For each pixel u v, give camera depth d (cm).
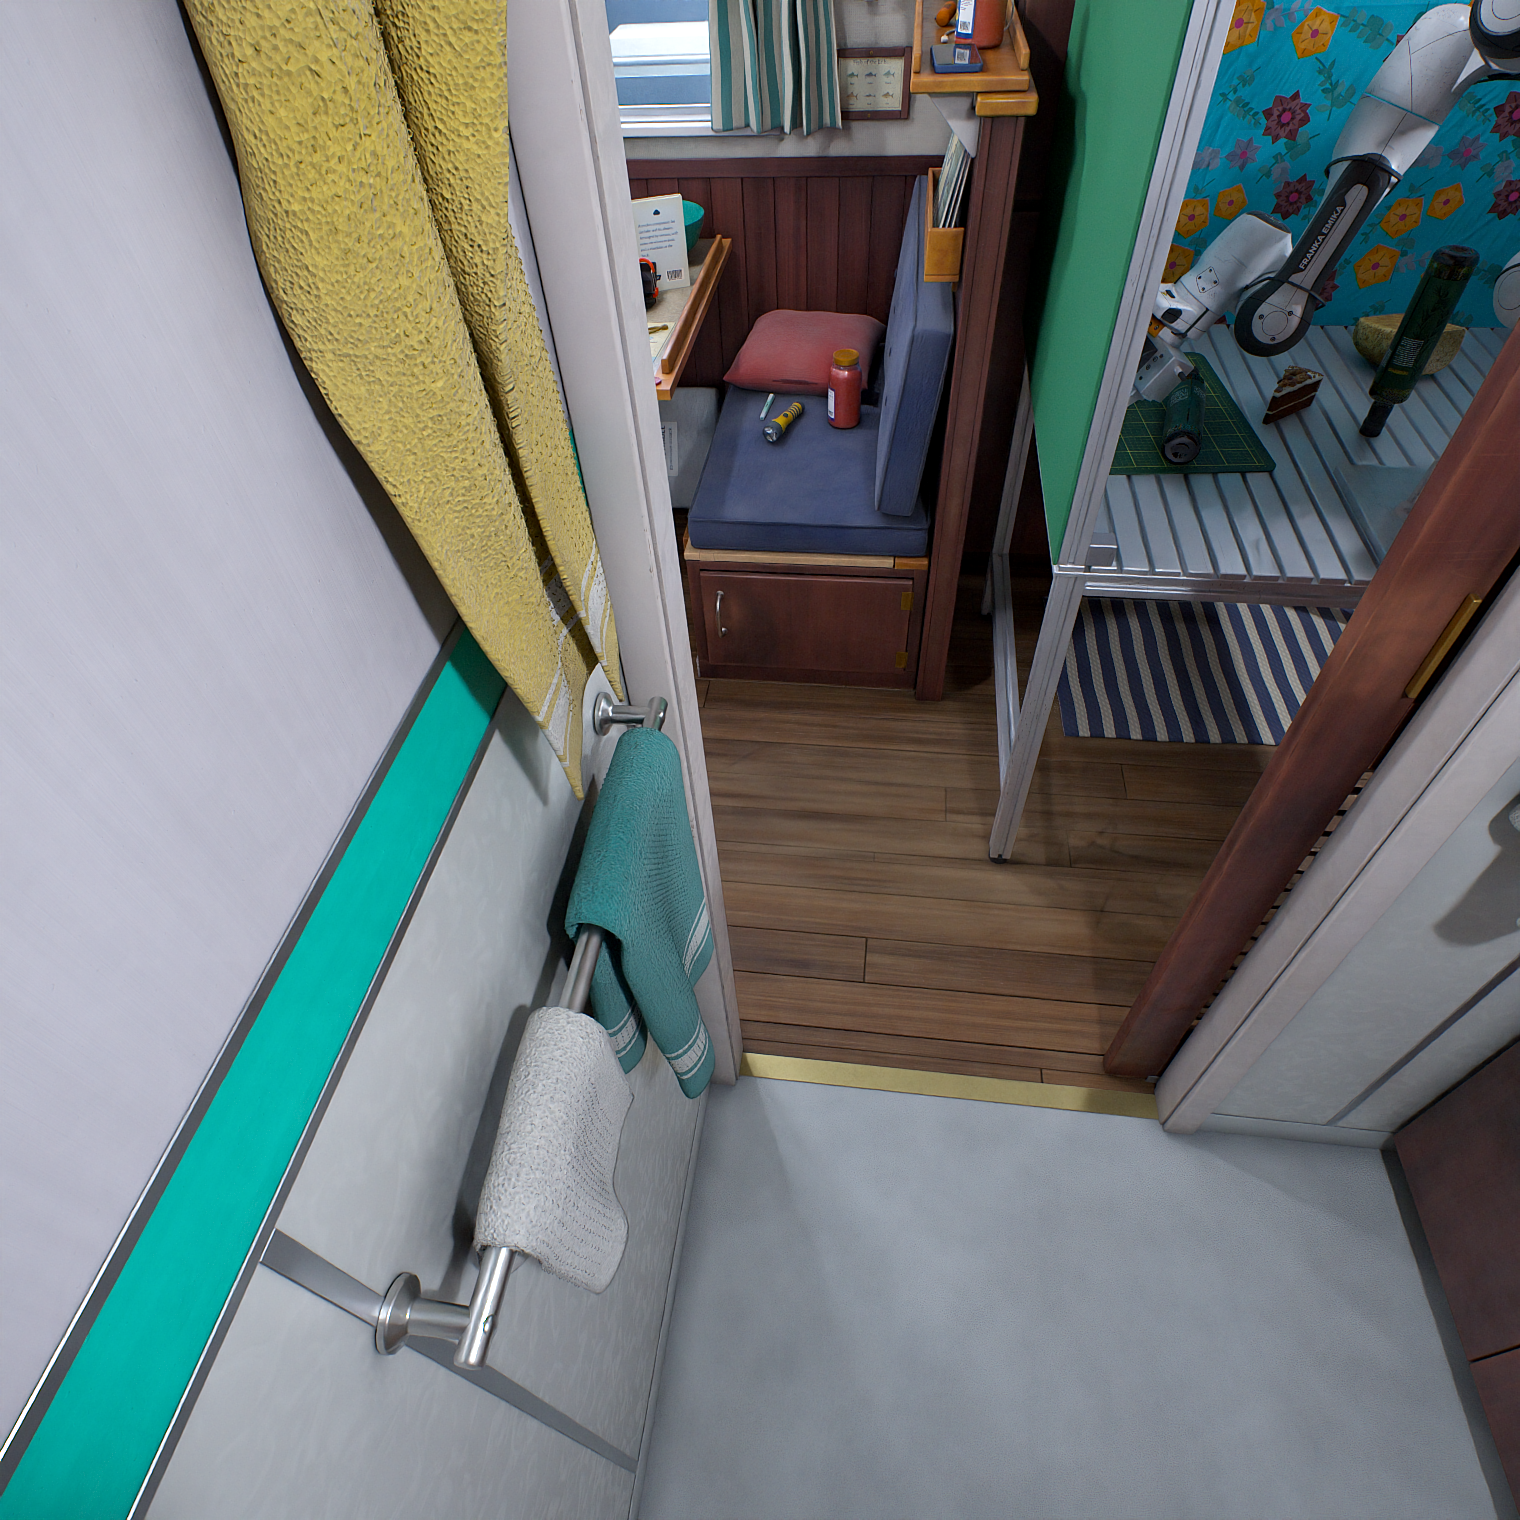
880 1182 150.6
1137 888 187.0
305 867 40.1
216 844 34.5
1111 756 211.7
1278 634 237.1
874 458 214.4
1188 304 140.2
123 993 30.5
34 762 26.7
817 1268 142.4
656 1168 121.5
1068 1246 143.0
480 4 32.0
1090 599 250.2
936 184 182.8
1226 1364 131.7
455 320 37.9
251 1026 36.9
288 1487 41.9
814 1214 147.7
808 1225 146.7
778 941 182.3
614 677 64.5
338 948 43.1
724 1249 144.8
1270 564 132.9
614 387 66.9
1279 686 224.2
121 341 28.7
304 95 30.7
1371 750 96.0
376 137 32.4
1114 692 225.3
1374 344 167.6
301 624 38.7
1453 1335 132.9
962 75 134.5
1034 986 173.2
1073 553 134.1
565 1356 84.9
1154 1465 124.4
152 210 29.6
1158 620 243.0
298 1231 41.3
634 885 69.1
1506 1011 115.8
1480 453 71.5
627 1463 114.6
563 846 74.8
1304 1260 140.2
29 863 26.7
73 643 27.7
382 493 44.3
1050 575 258.9
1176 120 93.5
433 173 35.3
